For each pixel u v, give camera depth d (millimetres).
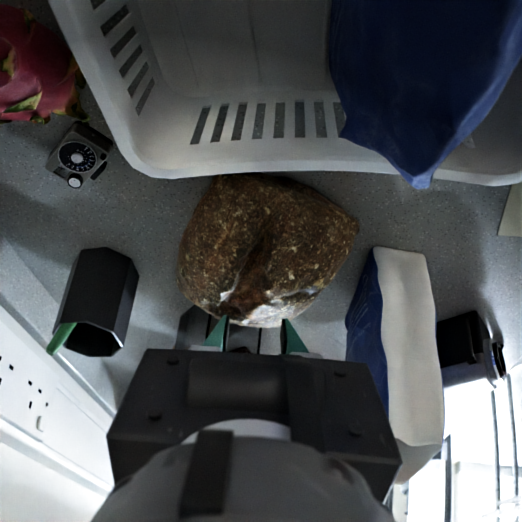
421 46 97
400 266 344
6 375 423
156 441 152
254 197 283
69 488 685
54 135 293
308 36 179
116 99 199
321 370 157
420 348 324
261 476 88
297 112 238
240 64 208
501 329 399
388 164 198
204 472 88
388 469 138
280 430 132
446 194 264
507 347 425
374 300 346
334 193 305
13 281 459
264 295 340
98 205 371
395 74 110
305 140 214
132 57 216
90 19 154
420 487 3331
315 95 213
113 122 212
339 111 227
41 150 310
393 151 139
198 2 173
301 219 288
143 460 160
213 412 161
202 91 236
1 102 195
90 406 725
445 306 399
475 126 106
